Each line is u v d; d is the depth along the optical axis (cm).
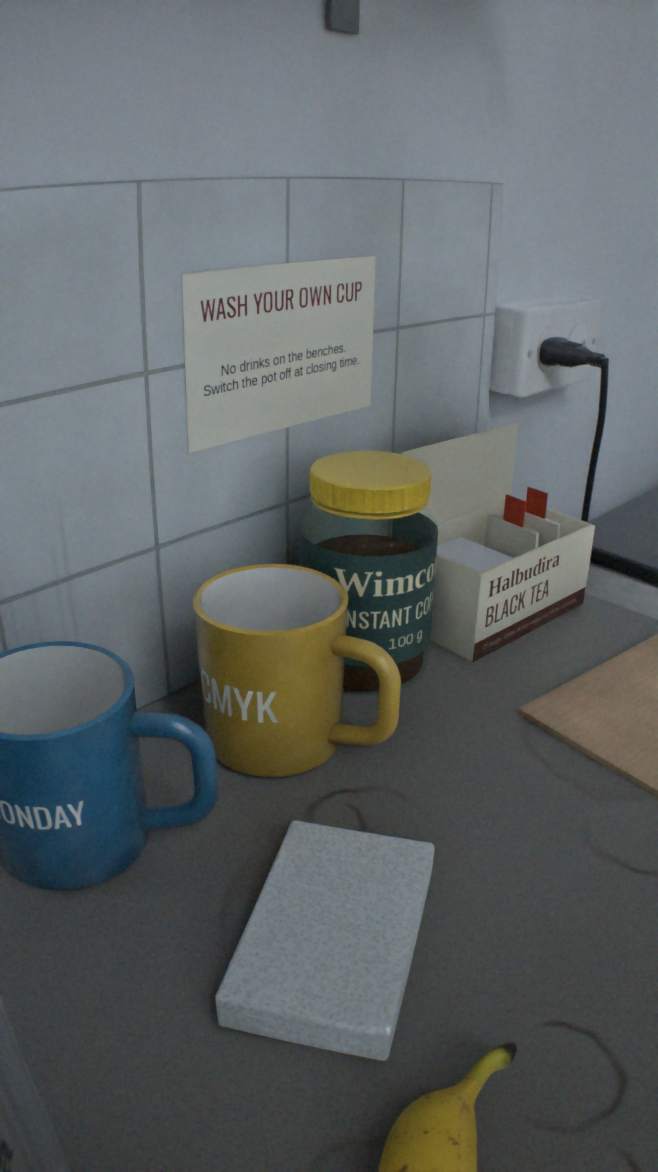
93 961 34.8
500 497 66.7
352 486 48.5
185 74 41.0
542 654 58.9
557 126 65.3
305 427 54.6
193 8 39.7
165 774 46.6
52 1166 15.1
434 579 53.6
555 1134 27.8
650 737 49.5
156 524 48.6
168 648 52.3
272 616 50.2
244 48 42.8
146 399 45.3
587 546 63.1
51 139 37.3
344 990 31.7
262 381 50.7
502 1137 27.8
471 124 57.9
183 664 53.6
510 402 72.9
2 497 40.9
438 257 58.3
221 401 49.0
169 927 36.9
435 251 57.9
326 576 47.8
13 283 37.5
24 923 36.4
